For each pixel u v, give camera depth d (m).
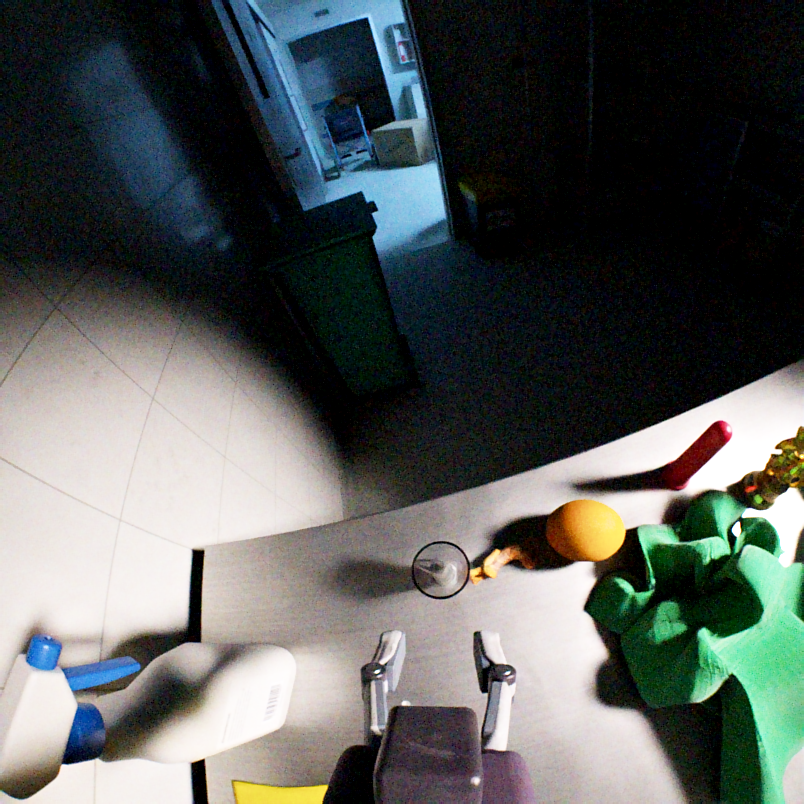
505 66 1.388
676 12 0.811
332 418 1.493
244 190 1.095
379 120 6.122
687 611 0.186
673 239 1.772
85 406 0.331
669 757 0.147
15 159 0.237
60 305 0.313
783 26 0.616
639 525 0.278
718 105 1.011
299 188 1.262
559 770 0.173
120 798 0.163
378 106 5.878
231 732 0.183
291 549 0.370
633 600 0.222
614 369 1.360
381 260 2.406
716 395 1.116
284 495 0.817
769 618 0.159
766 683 0.135
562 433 1.269
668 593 0.216
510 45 1.286
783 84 0.776
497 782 0.052
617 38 1.180
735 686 0.134
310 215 1.074
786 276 1.153
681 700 0.152
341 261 0.971
